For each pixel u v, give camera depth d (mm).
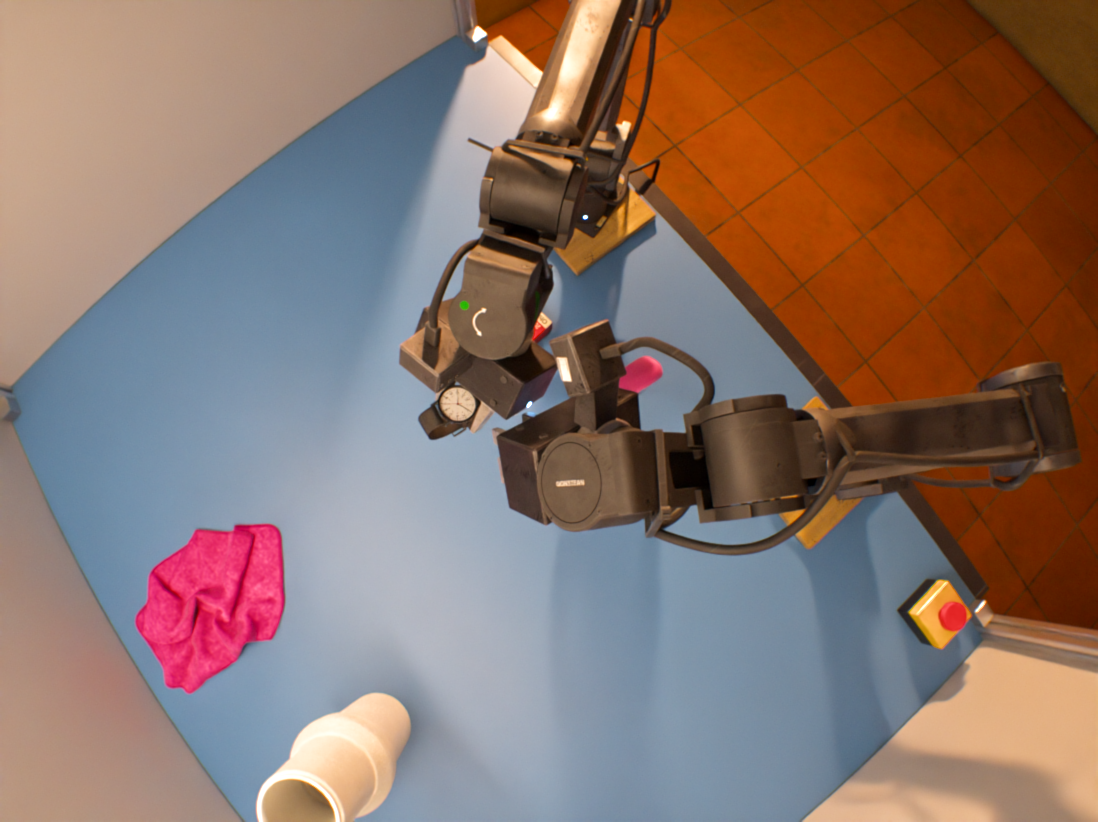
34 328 827
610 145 754
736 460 354
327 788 503
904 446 373
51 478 846
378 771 602
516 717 790
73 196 707
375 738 624
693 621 812
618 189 900
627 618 813
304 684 797
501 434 454
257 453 853
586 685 798
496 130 941
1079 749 505
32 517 783
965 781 595
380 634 810
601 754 781
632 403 490
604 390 434
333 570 825
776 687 794
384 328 884
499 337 443
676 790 771
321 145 940
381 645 807
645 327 883
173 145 773
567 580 822
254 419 862
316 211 919
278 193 925
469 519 837
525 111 948
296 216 918
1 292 724
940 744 685
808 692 792
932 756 677
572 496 370
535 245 431
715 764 776
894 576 819
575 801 769
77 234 762
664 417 860
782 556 826
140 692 767
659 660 803
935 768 653
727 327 883
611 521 369
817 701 790
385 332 883
